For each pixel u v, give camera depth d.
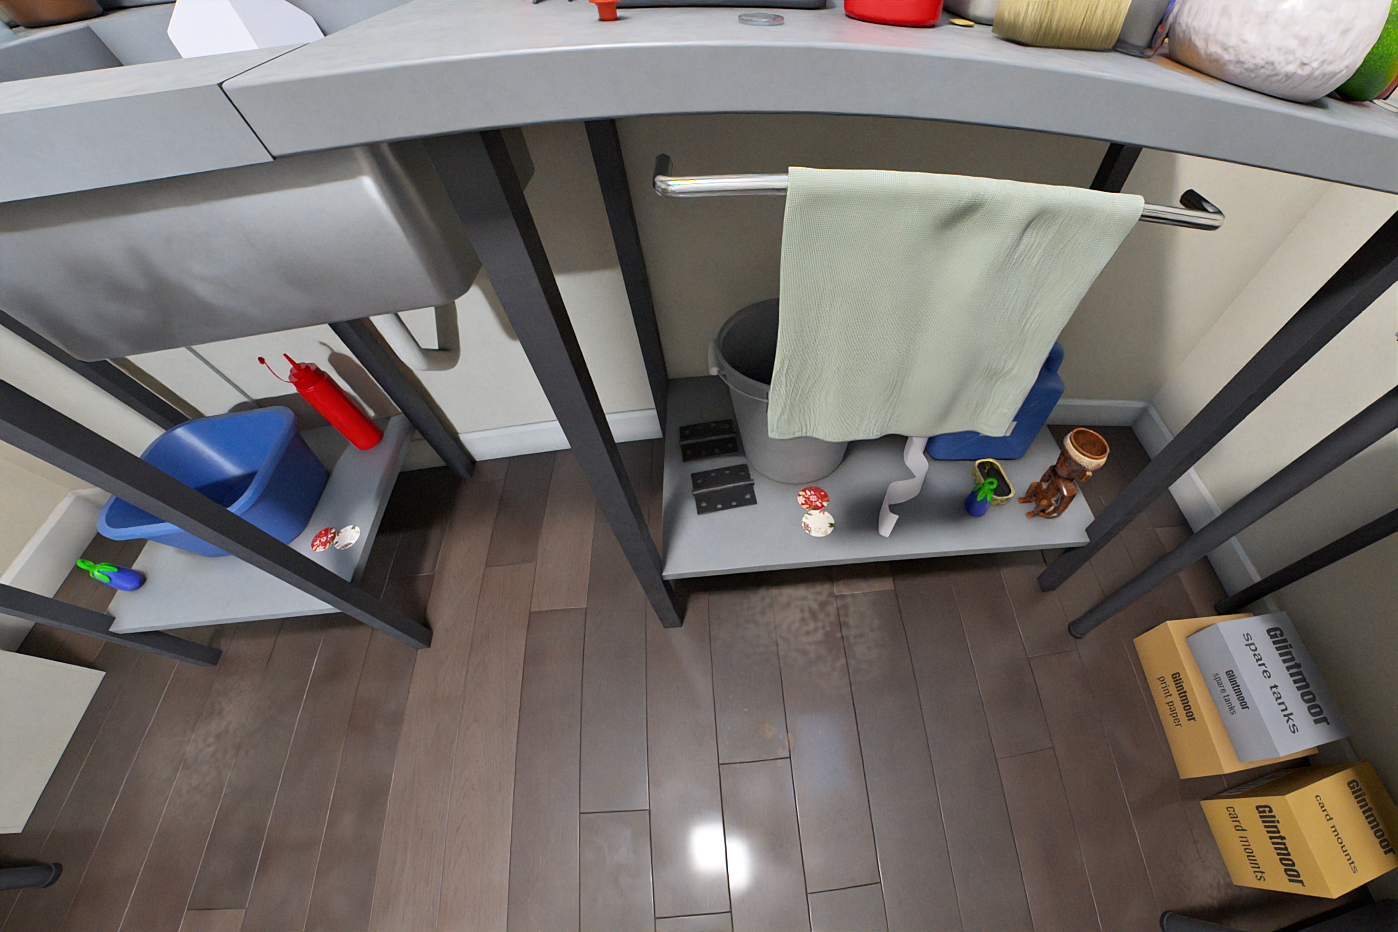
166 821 0.756
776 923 0.760
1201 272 0.910
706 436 0.948
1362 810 0.670
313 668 0.923
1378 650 0.770
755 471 0.926
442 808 0.813
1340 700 0.844
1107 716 0.945
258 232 0.301
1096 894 0.784
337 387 0.825
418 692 0.913
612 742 0.894
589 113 0.223
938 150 0.692
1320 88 0.239
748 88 0.222
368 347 0.798
